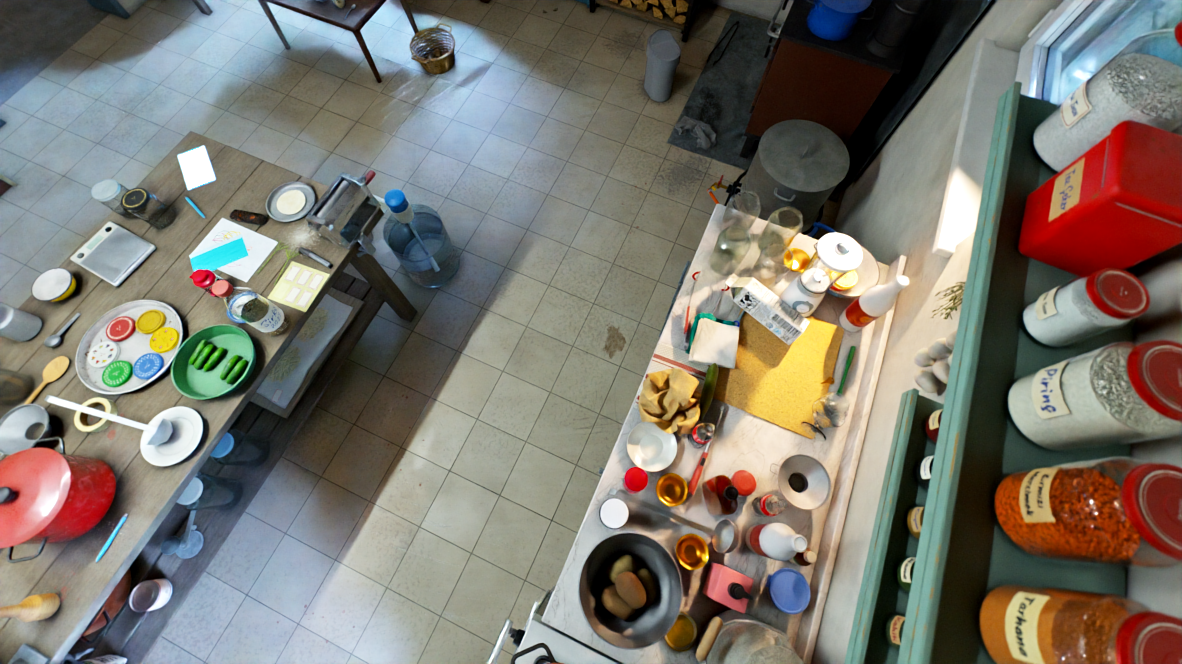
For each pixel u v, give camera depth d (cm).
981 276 71.2
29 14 326.1
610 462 139.8
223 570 205.2
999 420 64.9
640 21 330.0
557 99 303.5
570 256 262.5
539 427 228.7
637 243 266.0
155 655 193.8
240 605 200.5
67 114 294.8
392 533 211.2
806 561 123.4
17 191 274.0
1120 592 57.5
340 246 171.8
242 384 152.8
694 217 272.6
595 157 287.2
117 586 177.5
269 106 298.9
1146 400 50.0
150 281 166.0
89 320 160.5
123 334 157.5
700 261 164.3
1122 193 59.8
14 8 328.0
